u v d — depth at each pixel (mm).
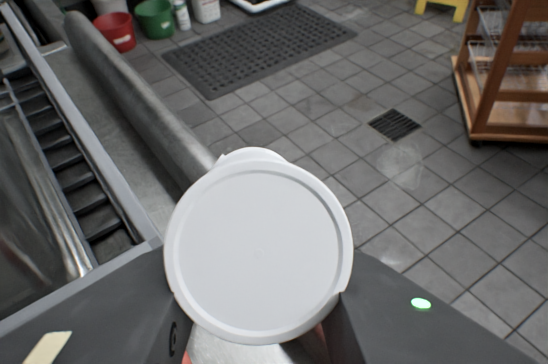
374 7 2682
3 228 288
